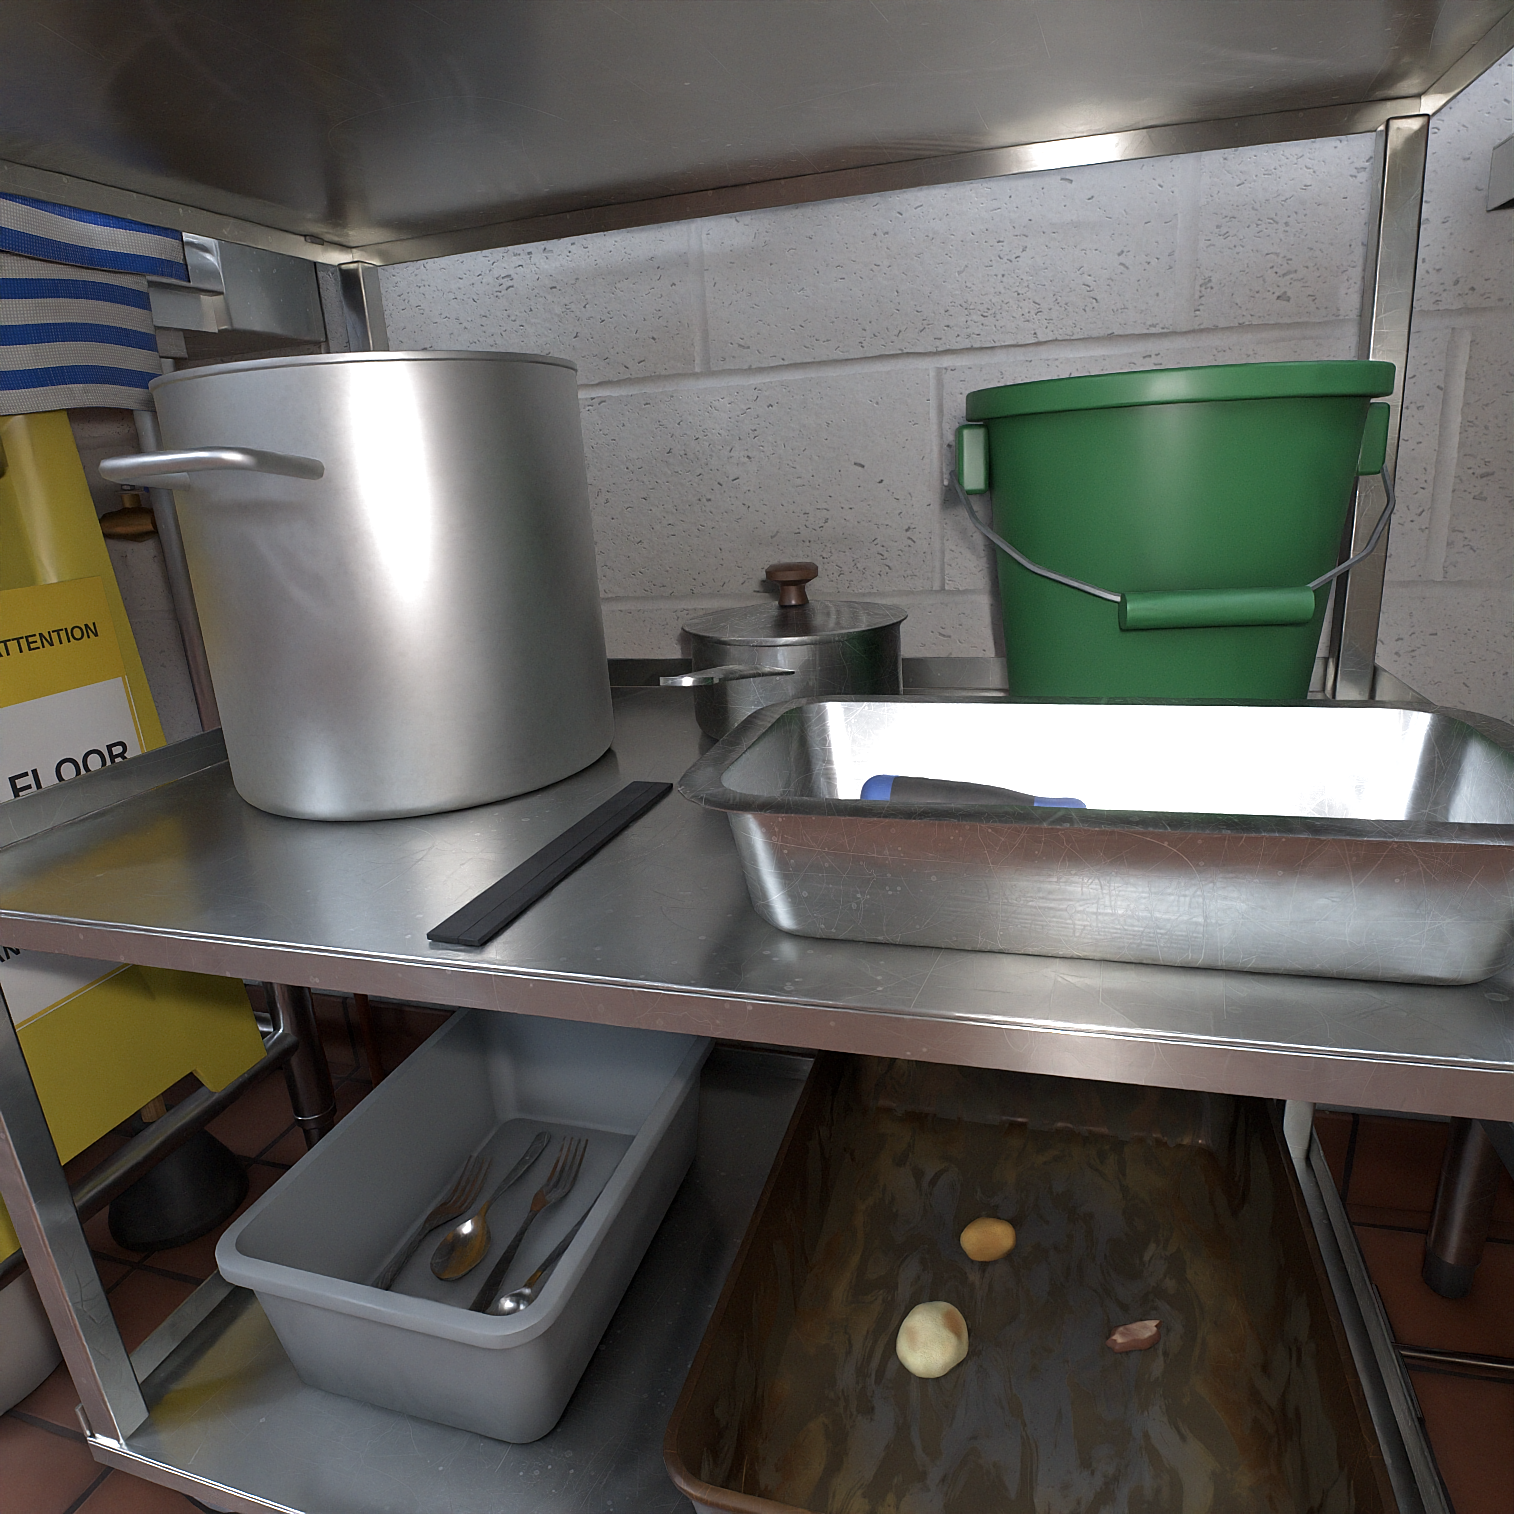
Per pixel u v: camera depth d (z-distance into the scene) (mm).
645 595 955
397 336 949
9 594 668
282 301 910
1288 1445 548
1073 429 496
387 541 511
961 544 855
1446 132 671
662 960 381
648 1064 851
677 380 884
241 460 450
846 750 493
